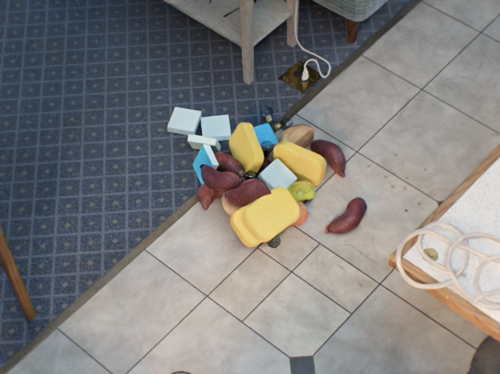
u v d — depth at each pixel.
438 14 4.223
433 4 4.260
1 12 4.291
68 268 3.514
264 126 3.842
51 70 4.082
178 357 3.299
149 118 3.917
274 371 3.261
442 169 3.736
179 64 4.086
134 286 3.464
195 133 3.866
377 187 3.693
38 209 3.669
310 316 3.378
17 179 3.753
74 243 3.576
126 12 4.273
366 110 3.916
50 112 3.947
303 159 3.627
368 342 3.316
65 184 3.734
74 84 4.033
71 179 3.747
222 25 3.942
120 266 3.511
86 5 4.305
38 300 3.440
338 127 3.868
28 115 3.940
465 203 2.705
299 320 3.370
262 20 3.953
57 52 4.142
